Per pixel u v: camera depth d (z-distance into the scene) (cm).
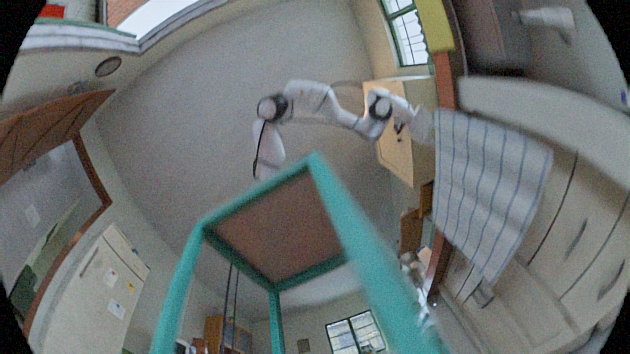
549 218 22.0
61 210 92.9
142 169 168.2
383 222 277.5
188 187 193.4
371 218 268.2
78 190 134.6
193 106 156.4
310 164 38.6
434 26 29.7
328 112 68.0
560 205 18.5
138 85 125.6
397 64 133.2
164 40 95.6
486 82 26.9
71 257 61.8
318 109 66.5
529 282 27.9
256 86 163.1
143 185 176.7
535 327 20.2
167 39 97.2
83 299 41.2
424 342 8.4
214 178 196.2
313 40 151.2
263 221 49.1
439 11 25.1
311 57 159.5
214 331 204.0
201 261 247.0
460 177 40.2
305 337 305.1
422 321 9.7
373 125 65.5
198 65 138.6
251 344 252.0
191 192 197.0
